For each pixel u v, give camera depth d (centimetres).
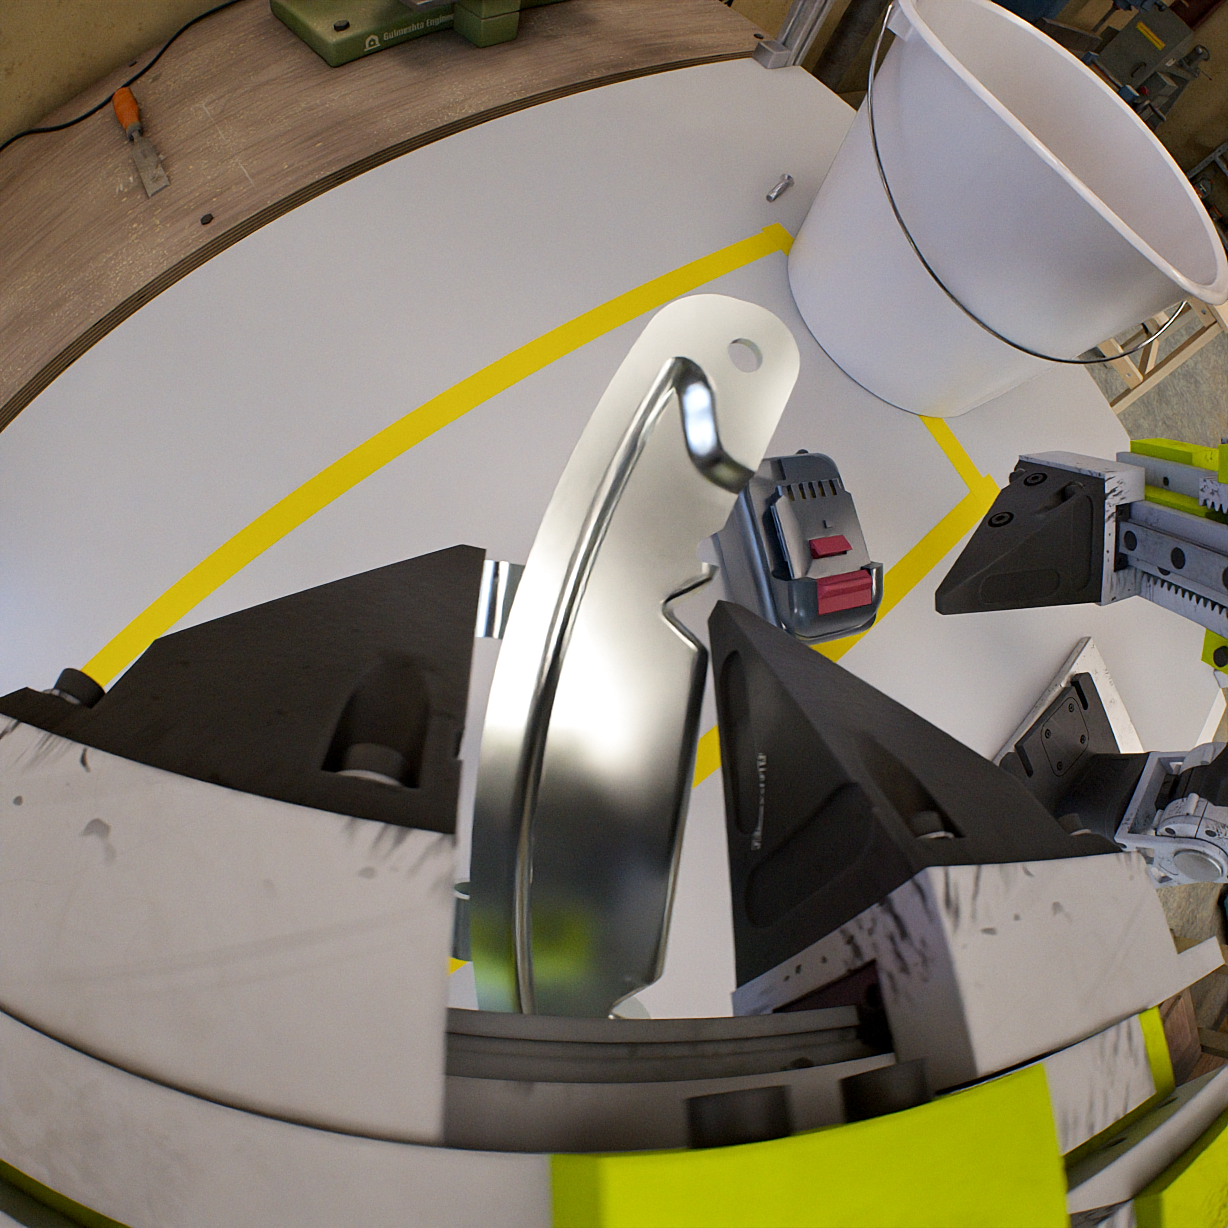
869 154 30.3
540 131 44.8
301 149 46.2
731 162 47.8
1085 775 40.7
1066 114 30.3
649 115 47.4
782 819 7.5
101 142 42.1
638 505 9.6
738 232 46.2
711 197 46.5
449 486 38.5
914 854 5.4
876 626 42.4
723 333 9.6
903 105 25.4
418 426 38.7
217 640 5.4
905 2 20.5
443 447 38.8
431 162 42.4
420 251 40.8
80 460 33.7
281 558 35.8
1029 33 25.5
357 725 5.4
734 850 8.5
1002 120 19.5
